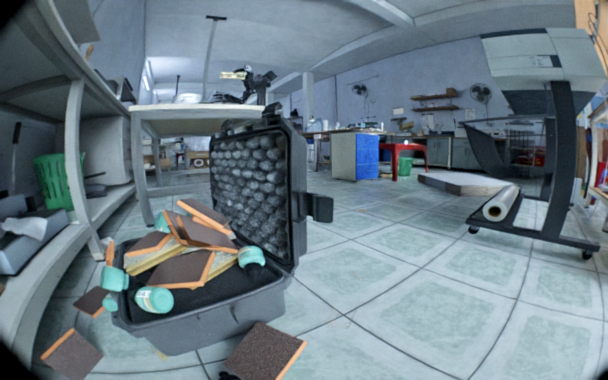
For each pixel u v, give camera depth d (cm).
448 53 332.7
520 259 47.8
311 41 415.3
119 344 18.2
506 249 56.5
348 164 220.7
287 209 33.9
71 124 36.2
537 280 34.6
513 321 24.2
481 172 321.8
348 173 222.8
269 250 41.9
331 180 237.2
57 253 22.9
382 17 292.8
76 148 40.0
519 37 34.9
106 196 83.7
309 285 49.4
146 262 31.3
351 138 211.0
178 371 17.1
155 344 18.9
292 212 33.1
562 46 23.5
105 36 100.0
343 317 36.7
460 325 28.6
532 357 11.9
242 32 340.2
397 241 74.8
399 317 35.0
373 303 40.9
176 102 150.8
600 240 37.8
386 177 253.6
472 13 189.4
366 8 241.5
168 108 80.2
